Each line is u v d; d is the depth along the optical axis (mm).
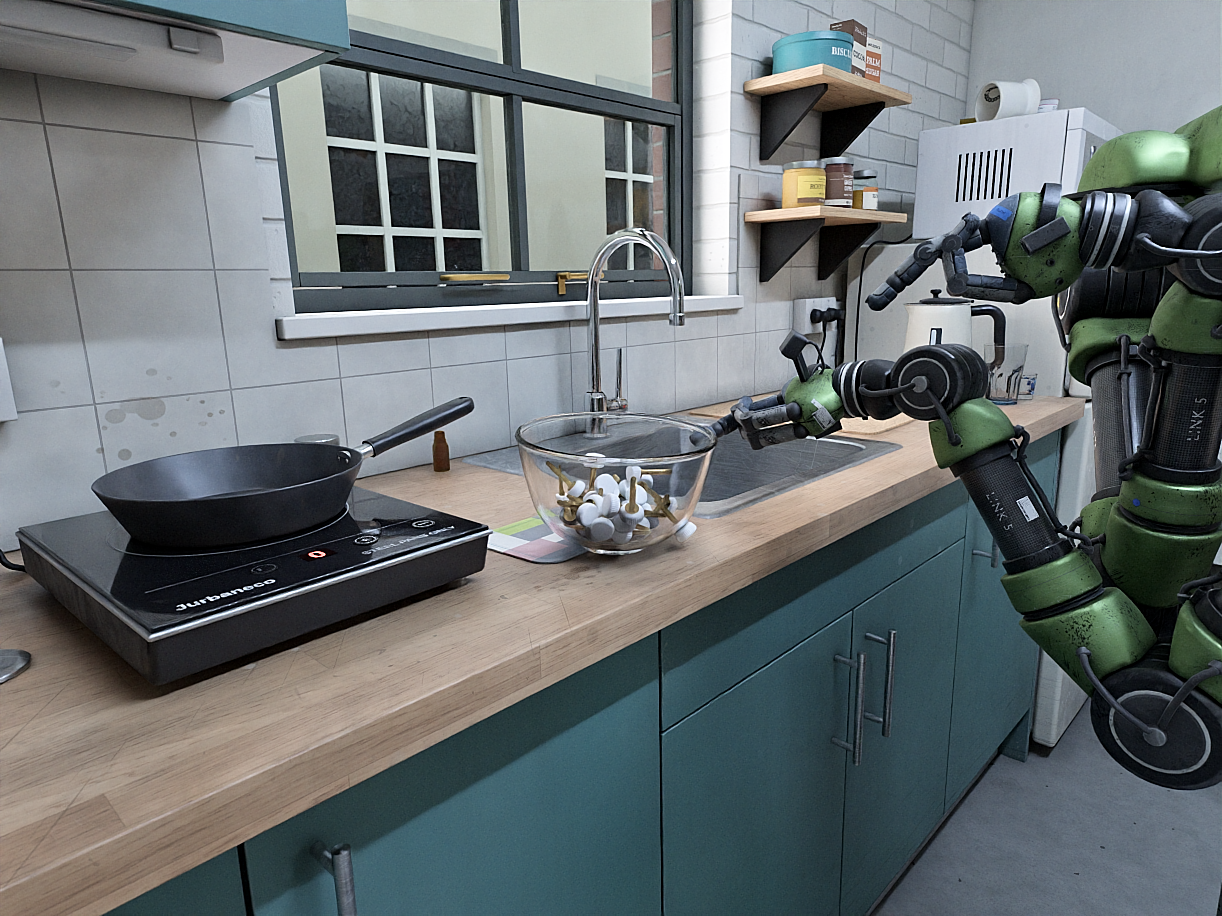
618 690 757
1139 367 853
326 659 598
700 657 851
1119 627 666
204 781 454
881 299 703
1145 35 2207
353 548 672
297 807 483
